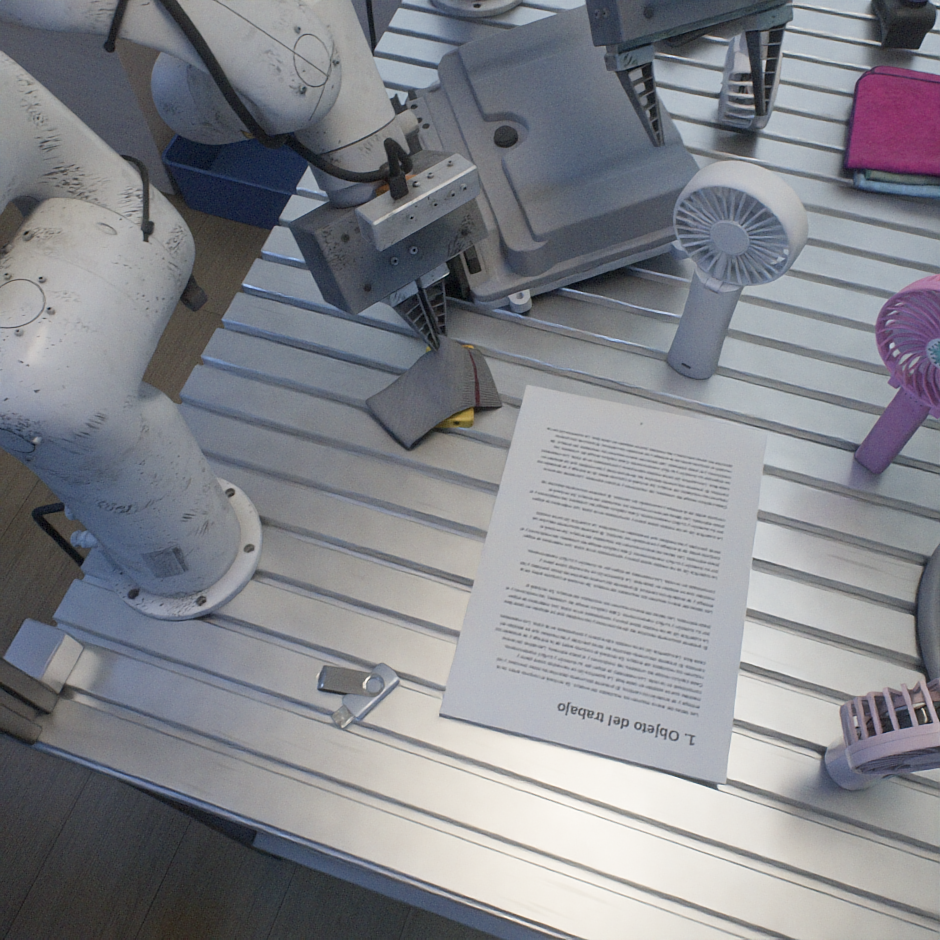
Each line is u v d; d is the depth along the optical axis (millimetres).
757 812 657
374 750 682
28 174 501
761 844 647
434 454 799
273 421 819
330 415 820
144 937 1423
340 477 790
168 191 2152
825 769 670
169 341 1959
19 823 1506
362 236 668
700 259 727
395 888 1238
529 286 851
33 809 1516
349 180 653
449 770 674
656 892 635
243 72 541
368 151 676
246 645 722
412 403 805
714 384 828
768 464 789
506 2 1069
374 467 794
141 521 616
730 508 759
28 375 476
